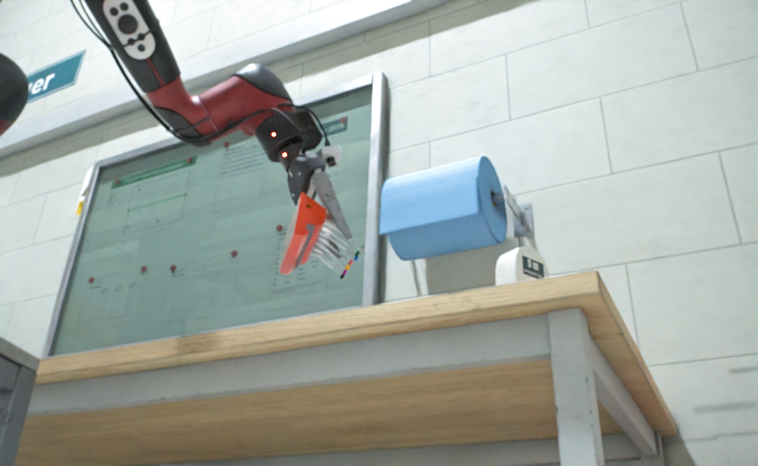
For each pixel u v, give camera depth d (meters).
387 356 0.891
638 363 0.980
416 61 2.219
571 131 1.831
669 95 1.746
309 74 2.436
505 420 1.307
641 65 1.825
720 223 1.541
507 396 1.155
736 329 1.426
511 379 1.066
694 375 1.423
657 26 1.858
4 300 2.658
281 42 2.494
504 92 1.995
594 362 0.859
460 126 2.012
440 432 1.417
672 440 1.387
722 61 1.721
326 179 1.112
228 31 2.792
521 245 1.743
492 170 1.727
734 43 1.728
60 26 3.531
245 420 1.369
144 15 1.104
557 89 1.914
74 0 3.597
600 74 1.871
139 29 1.099
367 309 0.892
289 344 0.948
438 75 2.147
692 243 1.550
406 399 1.192
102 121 2.908
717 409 1.374
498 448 1.475
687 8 1.840
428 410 1.256
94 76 3.125
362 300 1.844
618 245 1.627
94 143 2.868
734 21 1.756
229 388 0.984
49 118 3.019
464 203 1.578
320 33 2.418
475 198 1.570
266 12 2.731
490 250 1.777
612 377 0.974
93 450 1.727
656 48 1.828
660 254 1.572
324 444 1.562
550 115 1.885
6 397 0.692
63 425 1.471
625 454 1.356
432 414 1.282
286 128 1.158
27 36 3.667
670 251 1.564
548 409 1.223
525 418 1.288
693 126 1.678
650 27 1.867
